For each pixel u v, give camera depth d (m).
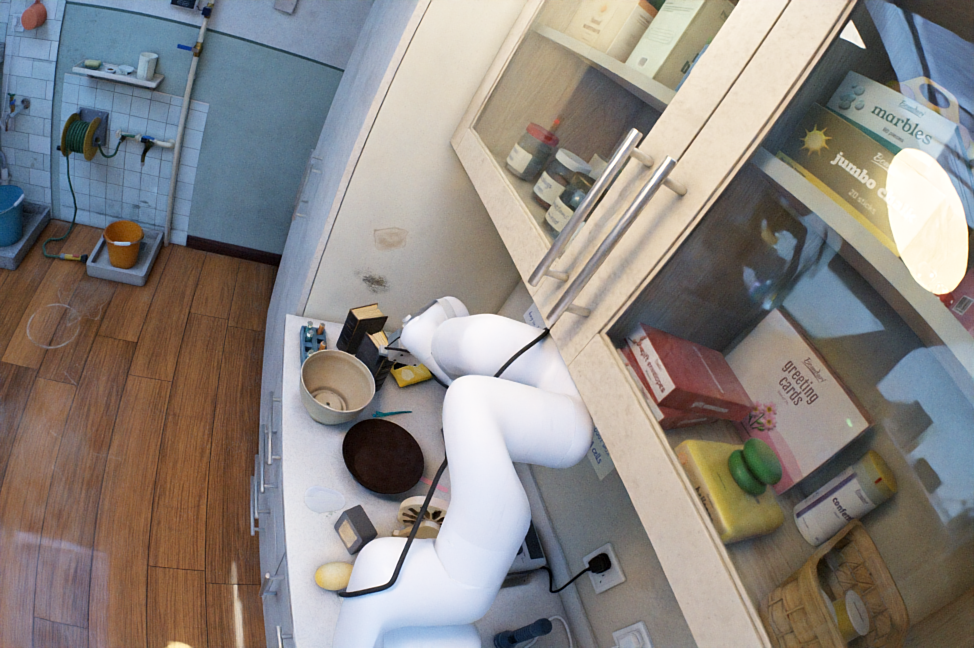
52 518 0.958
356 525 0.697
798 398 0.475
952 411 0.352
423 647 0.403
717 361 0.515
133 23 1.322
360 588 0.374
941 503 0.335
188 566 1.152
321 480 0.812
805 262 0.569
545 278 0.539
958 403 0.347
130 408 1.411
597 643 0.749
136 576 1.023
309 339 1.017
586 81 0.845
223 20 1.481
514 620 0.770
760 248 0.511
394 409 1.040
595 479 0.868
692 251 0.476
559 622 0.805
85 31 1.237
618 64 0.531
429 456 0.988
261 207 2.169
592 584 0.805
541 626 0.639
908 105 0.256
